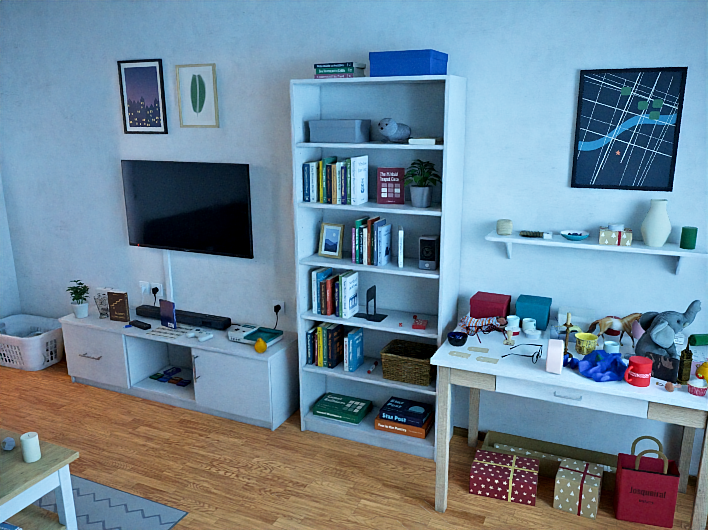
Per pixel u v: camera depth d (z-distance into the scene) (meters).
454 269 3.024
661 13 2.513
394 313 3.253
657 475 2.559
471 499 2.802
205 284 3.868
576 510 2.686
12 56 4.110
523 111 2.827
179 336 3.585
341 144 2.913
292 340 3.510
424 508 2.740
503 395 3.197
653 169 2.644
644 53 2.571
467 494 2.838
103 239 4.152
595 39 2.635
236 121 3.491
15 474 2.242
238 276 3.744
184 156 3.703
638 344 2.467
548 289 2.970
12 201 4.449
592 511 2.651
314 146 2.975
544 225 2.907
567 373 2.373
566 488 2.685
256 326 3.575
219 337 3.565
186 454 3.186
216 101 3.497
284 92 3.320
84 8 3.760
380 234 2.992
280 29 3.243
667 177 2.629
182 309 3.999
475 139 2.949
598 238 2.800
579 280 2.899
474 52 2.857
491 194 2.978
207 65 3.464
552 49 2.715
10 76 4.162
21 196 4.396
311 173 3.074
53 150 4.154
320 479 2.961
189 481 2.952
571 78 2.710
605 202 2.771
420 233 3.144
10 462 2.319
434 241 2.907
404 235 3.184
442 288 2.861
